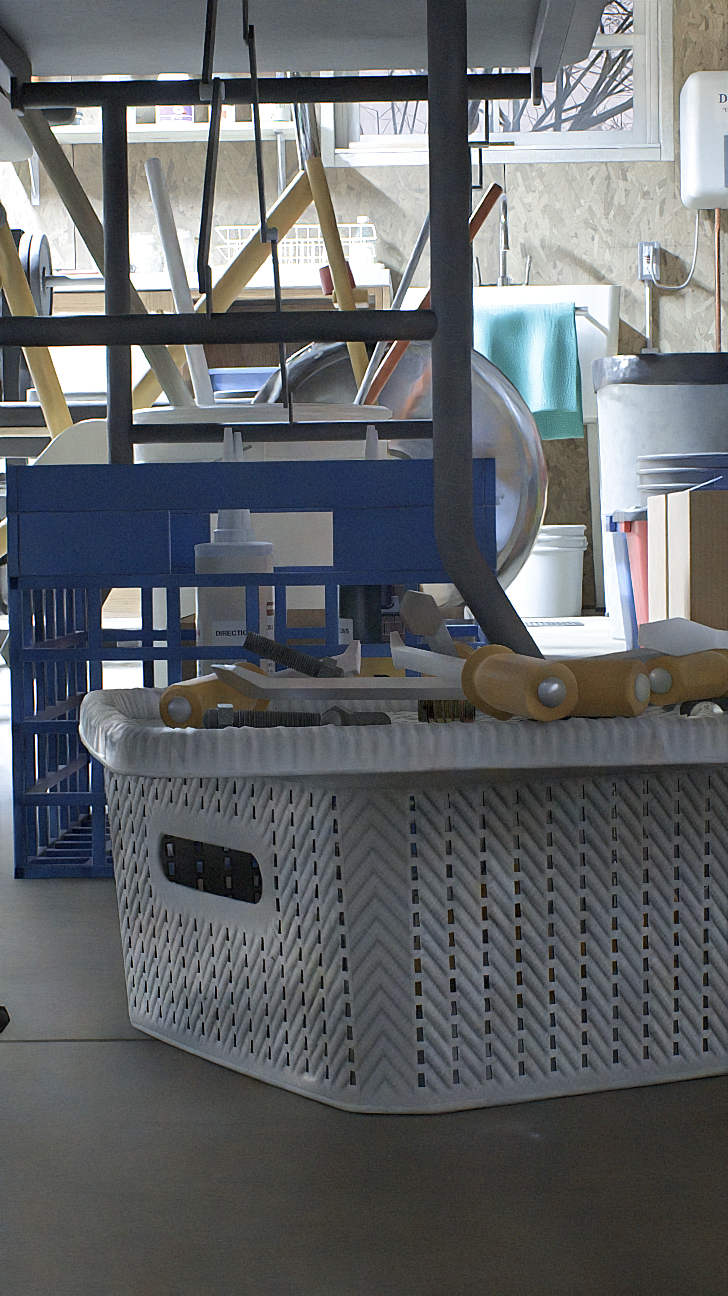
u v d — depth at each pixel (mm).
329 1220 875
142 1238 856
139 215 7351
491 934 1033
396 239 7336
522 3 2289
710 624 3478
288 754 943
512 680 957
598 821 1053
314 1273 812
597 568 7208
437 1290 792
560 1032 1051
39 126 2680
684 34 7292
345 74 7369
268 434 2469
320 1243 847
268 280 6731
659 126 7346
